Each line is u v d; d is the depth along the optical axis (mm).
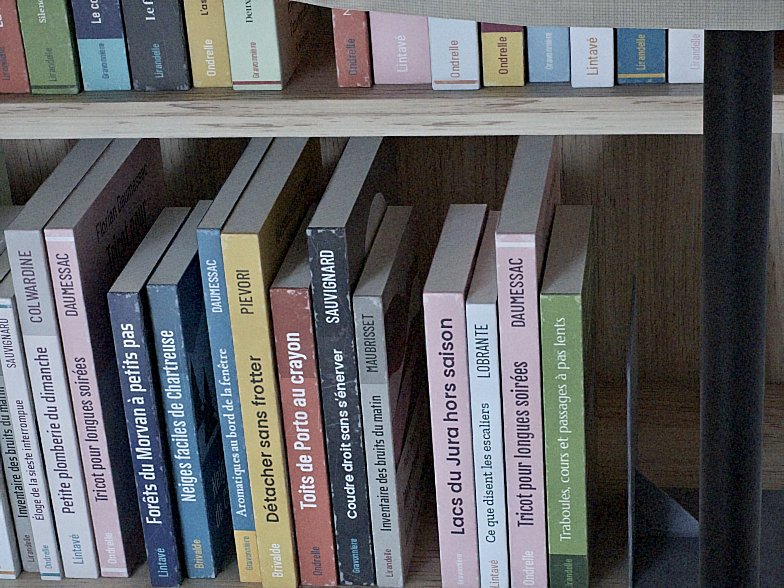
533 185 983
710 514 637
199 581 1065
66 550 1068
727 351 605
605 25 359
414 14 375
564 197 1194
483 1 366
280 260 1000
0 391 1029
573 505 994
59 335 1005
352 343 977
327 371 987
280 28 906
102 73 925
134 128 917
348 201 981
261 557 1042
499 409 972
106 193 1027
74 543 1064
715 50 561
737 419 616
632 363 995
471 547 1019
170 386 1009
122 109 914
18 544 1078
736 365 606
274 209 985
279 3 904
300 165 1049
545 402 967
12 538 1072
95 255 1009
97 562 1072
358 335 973
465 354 963
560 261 975
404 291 1038
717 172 578
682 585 1025
